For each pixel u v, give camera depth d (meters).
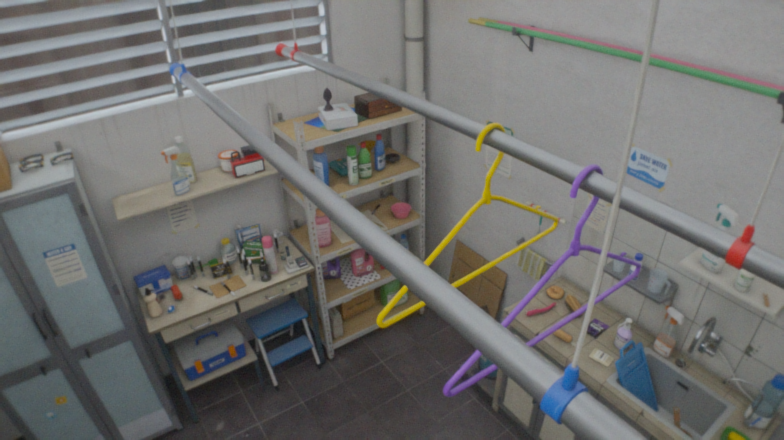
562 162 0.563
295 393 3.049
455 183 3.260
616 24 1.938
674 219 0.458
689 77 1.756
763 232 1.694
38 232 1.874
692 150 1.841
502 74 2.585
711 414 1.962
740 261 0.408
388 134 3.267
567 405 0.280
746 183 1.697
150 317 2.458
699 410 2.009
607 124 2.143
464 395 3.019
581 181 0.531
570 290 2.584
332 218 0.487
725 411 1.864
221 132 2.613
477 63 2.716
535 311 2.419
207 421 2.850
